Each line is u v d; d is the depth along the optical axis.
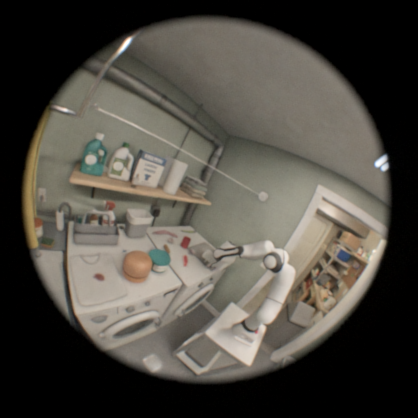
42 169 0.447
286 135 0.931
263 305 0.543
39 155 0.394
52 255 0.429
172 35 0.321
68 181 0.647
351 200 0.769
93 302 0.345
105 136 0.734
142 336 0.776
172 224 1.737
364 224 0.673
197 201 1.300
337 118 0.399
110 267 0.589
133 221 0.894
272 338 1.050
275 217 1.238
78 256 0.500
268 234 1.257
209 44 0.359
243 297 1.268
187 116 1.028
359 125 0.309
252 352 0.457
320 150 0.786
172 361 0.642
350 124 0.356
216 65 0.511
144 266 0.613
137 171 0.853
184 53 0.460
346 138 0.461
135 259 0.609
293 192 1.152
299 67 0.289
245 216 1.438
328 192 0.917
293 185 1.157
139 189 0.826
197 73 0.639
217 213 1.662
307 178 1.072
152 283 0.670
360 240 1.473
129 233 0.926
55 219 0.630
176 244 1.209
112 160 0.706
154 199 1.352
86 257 0.536
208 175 1.628
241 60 0.411
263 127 1.029
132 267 0.574
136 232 0.961
